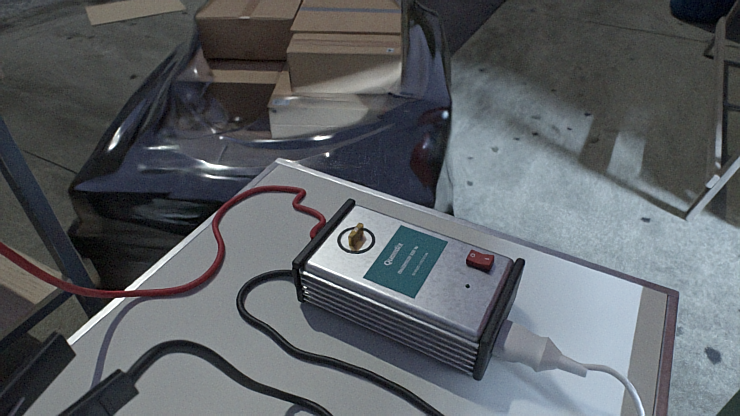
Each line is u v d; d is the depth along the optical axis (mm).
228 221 535
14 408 204
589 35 2719
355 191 573
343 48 1156
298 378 397
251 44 1311
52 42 2656
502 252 500
